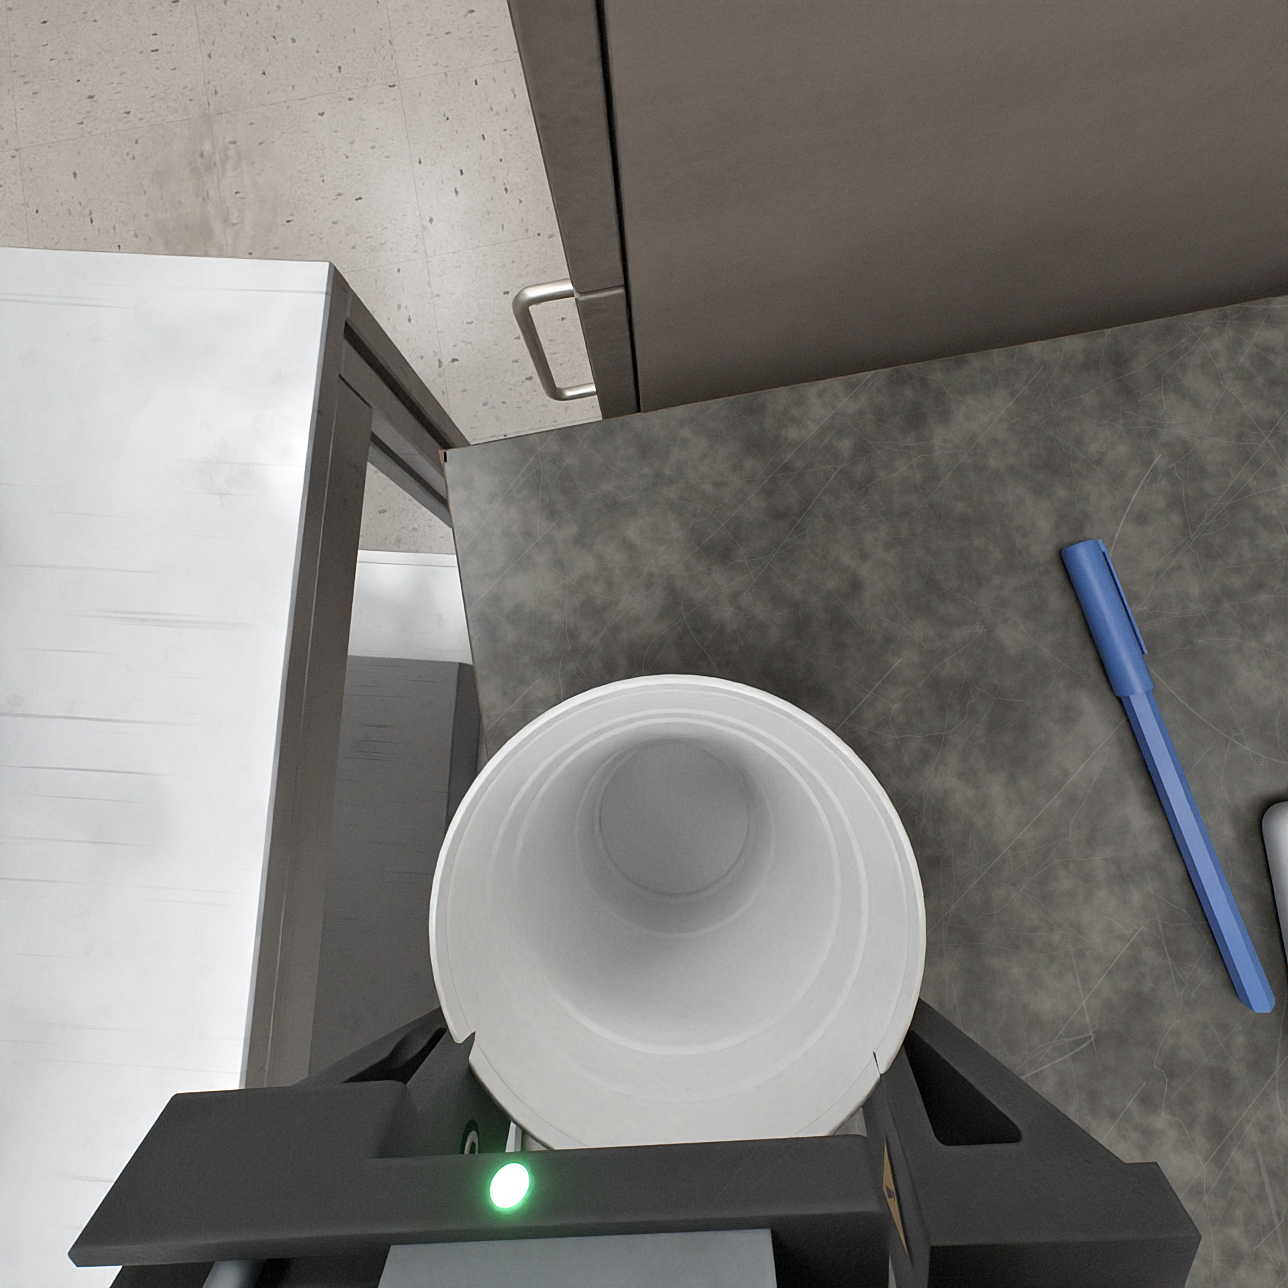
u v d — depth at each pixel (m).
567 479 0.228
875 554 0.223
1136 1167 0.088
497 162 1.044
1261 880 0.211
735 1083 0.118
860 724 0.218
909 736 0.217
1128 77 0.189
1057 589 0.221
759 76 0.167
